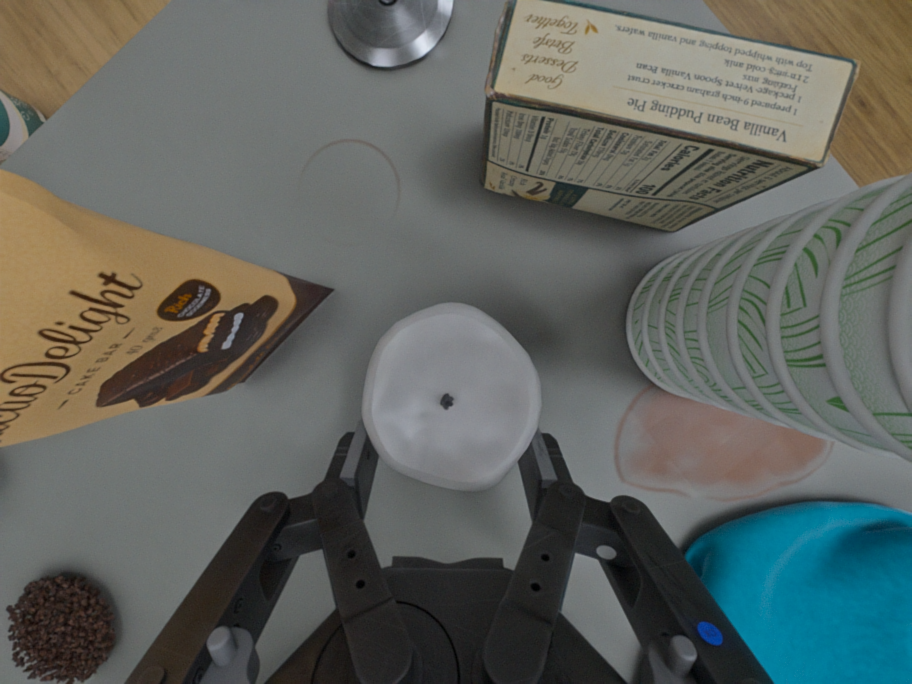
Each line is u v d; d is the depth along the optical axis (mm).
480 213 215
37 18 395
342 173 219
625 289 211
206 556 233
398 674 77
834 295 93
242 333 150
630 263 210
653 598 102
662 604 98
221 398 229
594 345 213
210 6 221
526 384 149
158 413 232
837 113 119
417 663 85
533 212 213
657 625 100
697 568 208
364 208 219
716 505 211
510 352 147
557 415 216
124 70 226
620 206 186
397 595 99
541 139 144
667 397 211
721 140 122
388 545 225
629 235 210
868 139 1023
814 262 103
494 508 220
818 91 118
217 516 231
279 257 223
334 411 224
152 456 233
